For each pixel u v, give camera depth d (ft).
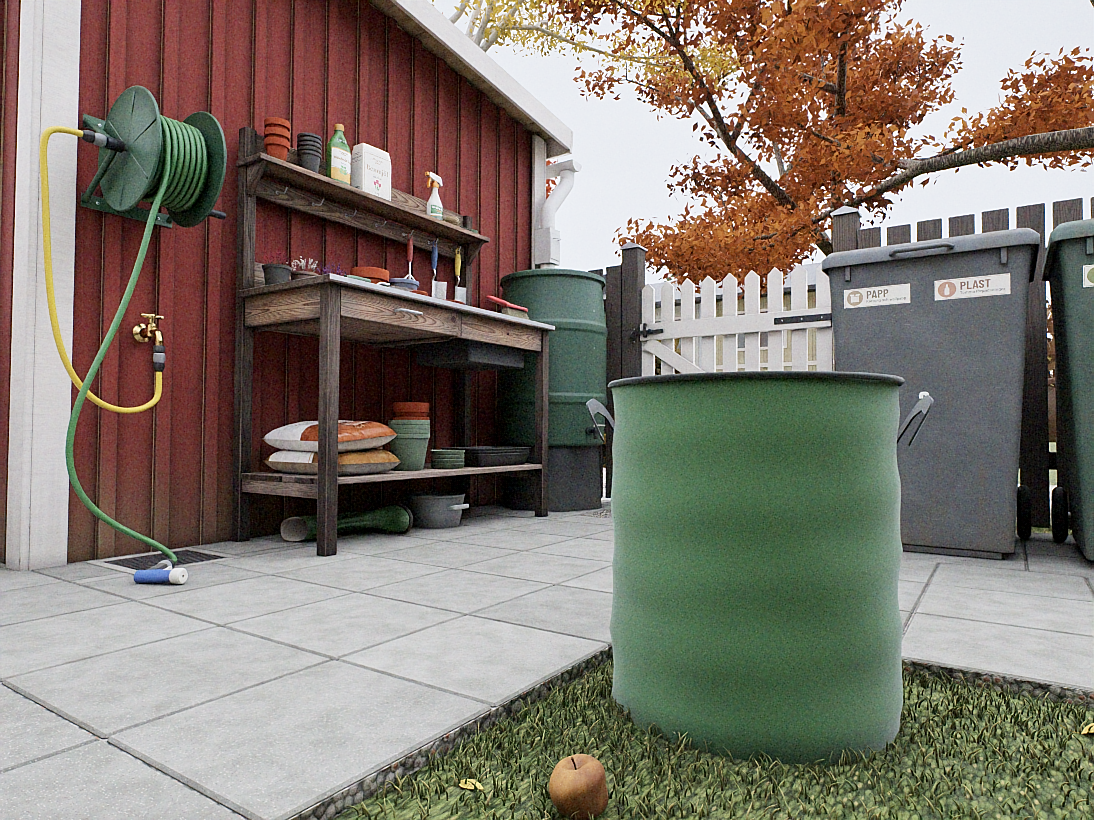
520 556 7.057
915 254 7.248
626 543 3.368
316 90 9.151
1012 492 6.901
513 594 5.426
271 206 8.567
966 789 2.639
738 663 2.914
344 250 9.508
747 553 2.934
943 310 7.179
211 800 2.432
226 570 6.287
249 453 7.966
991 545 7.006
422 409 9.448
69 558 6.677
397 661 3.845
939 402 7.225
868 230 10.164
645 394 3.252
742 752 2.916
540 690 3.557
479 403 11.795
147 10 7.350
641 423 3.263
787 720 2.879
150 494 7.316
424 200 10.835
